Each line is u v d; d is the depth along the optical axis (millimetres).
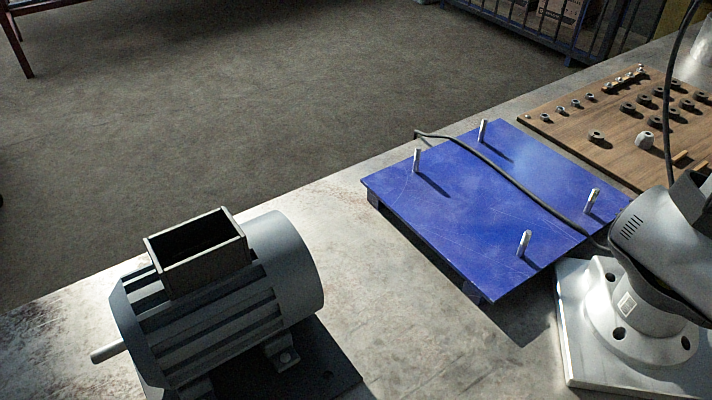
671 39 1001
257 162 1931
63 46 2768
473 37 2877
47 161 1930
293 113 2211
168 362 350
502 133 675
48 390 413
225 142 2035
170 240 365
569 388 420
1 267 1508
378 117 2190
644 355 414
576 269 503
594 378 411
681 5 2089
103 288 498
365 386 421
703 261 349
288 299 388
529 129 730
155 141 2038
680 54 945
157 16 3110
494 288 471
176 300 351
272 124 2141
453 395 415
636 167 647
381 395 415
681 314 378
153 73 2506
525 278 480
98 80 2449
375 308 483
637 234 389
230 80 2447
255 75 2489
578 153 673
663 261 373
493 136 669
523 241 486
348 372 426
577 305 469
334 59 2634
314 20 3055
